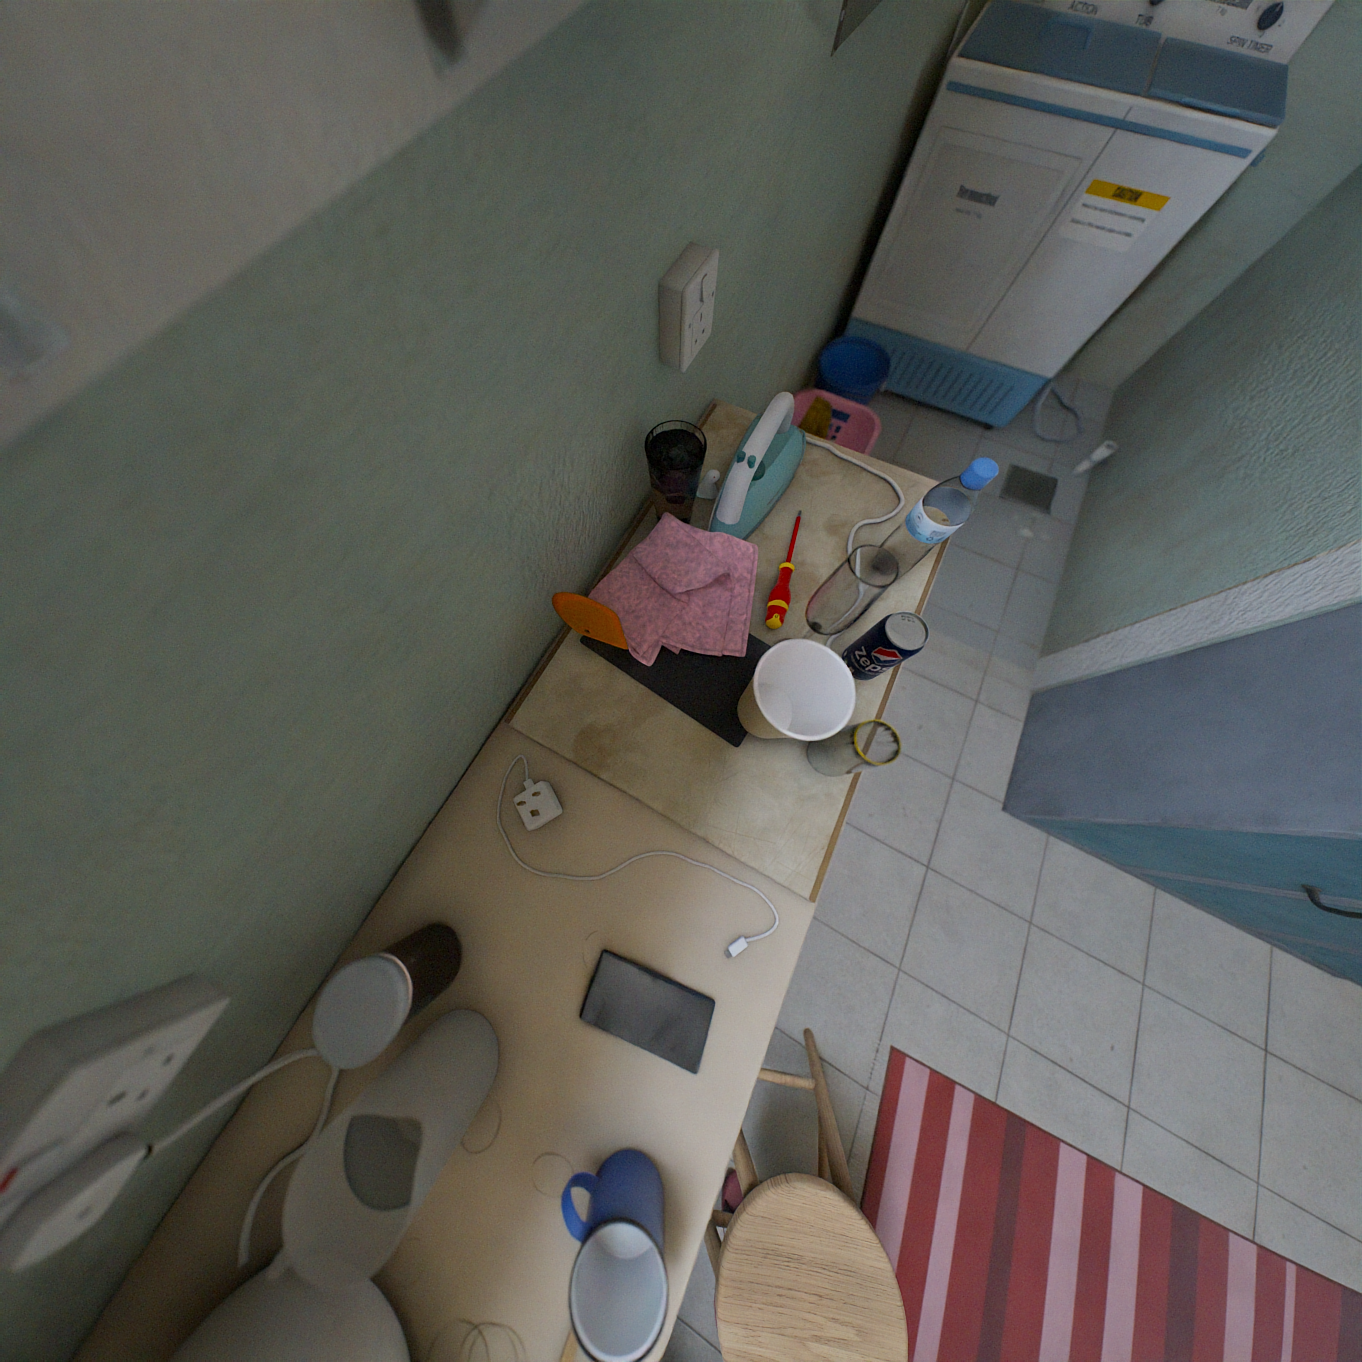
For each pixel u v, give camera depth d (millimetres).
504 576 436
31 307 139
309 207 188
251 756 279
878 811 1237
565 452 436
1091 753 1056
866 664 524
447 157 227
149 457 179
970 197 1215
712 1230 796
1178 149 1011
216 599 222
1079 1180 976
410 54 196
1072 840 1147
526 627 528
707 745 547
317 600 269
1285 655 793
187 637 218
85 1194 251
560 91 267
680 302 457
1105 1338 897
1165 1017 1079
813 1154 994
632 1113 437
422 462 292
